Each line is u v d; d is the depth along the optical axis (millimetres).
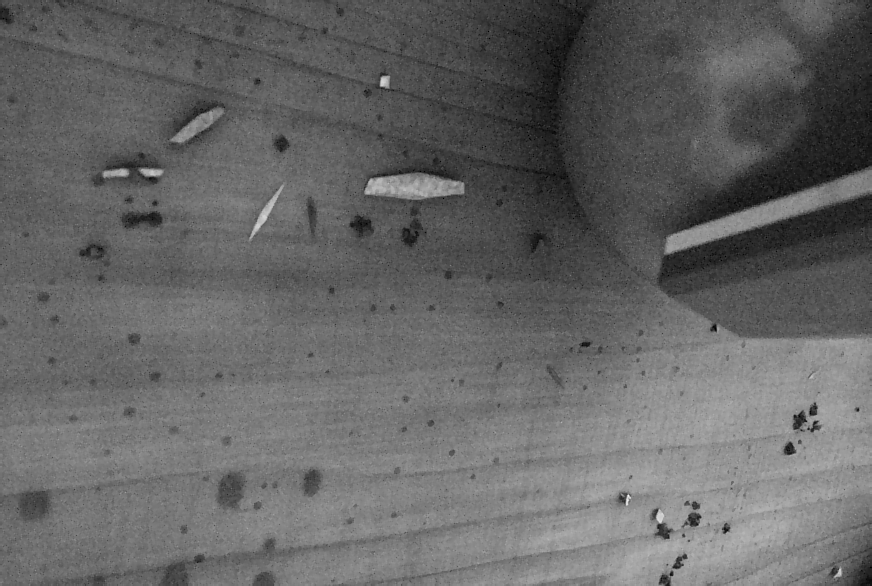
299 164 123
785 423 219
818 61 88
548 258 156
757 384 207
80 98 104
